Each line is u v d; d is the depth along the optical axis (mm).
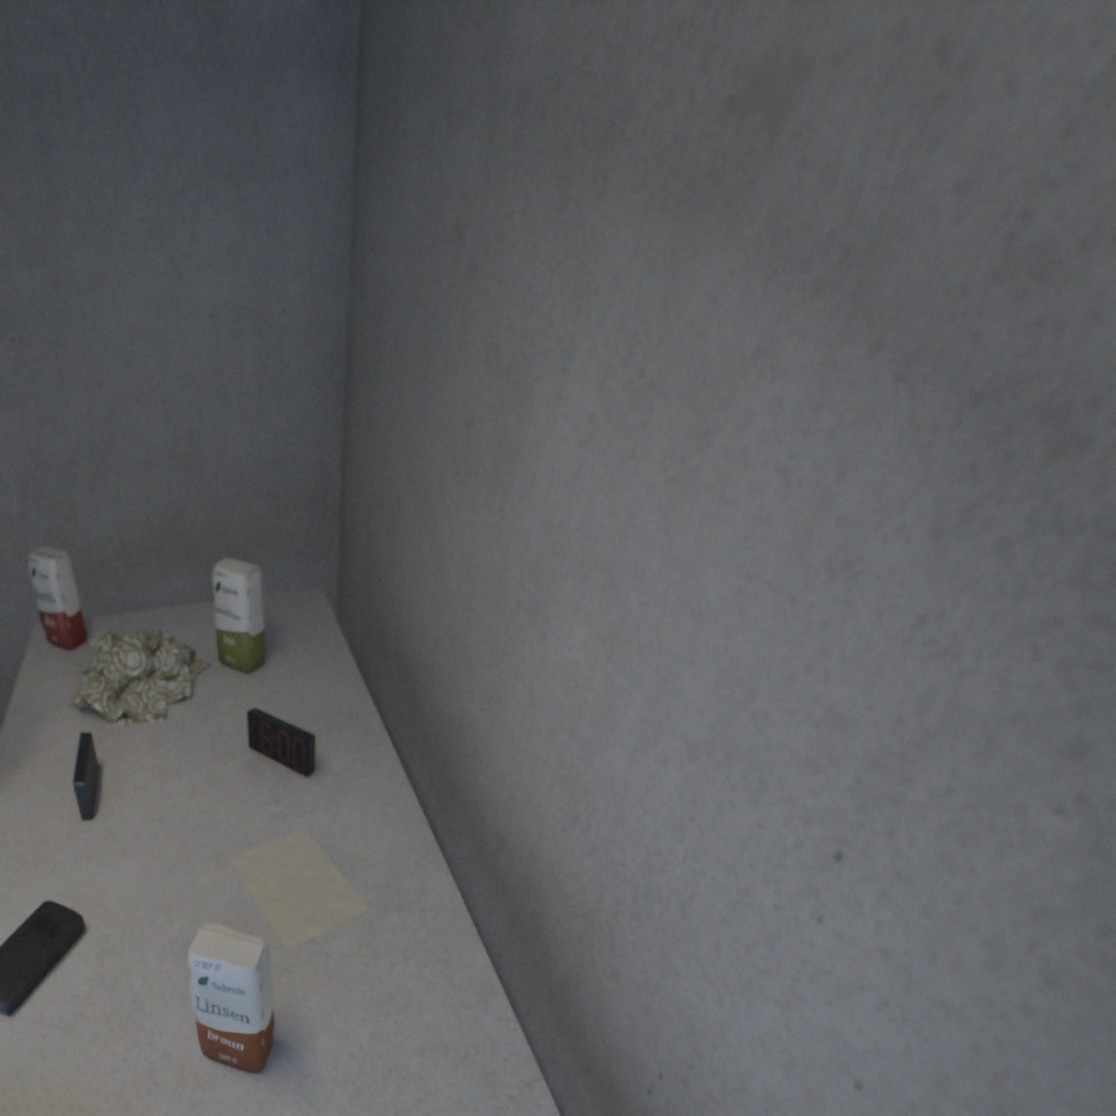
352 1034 761
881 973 406
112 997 826
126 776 1162
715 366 496
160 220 1484
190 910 920
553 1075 855
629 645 626
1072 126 289
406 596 1325
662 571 572
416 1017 770
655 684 593
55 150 1403
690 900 571
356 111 1403
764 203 443
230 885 949
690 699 551
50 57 1323
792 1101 481
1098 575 292
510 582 862
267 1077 732
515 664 867
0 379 1638
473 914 1095
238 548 1932
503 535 871
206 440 1757
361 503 1638
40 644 1579
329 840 999
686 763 562
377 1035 757
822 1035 451
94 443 1739
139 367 1647
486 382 885
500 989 787
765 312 449
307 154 1439
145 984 836
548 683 785
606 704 671
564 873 784
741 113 456
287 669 1389
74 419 1703
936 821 368
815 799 442
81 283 1539
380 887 922
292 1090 718
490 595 927
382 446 1410
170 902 935
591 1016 749
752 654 484
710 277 494
